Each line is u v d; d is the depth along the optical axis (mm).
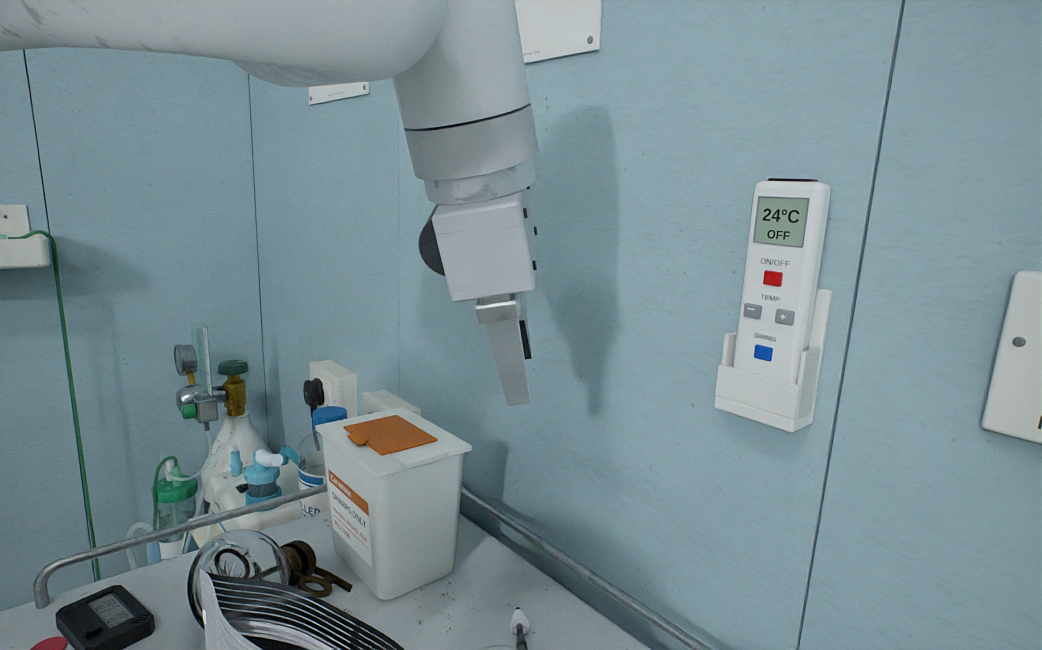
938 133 366
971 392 369
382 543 575
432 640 548
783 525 471
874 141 393
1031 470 352
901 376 397
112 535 1256
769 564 484
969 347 367
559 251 623
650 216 533
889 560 416
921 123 372
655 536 570
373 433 621
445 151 336
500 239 348
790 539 468
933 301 378
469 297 365
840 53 402
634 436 575
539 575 648
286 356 1267
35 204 1075
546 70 607
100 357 1182
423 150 343
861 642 436
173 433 1292
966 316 366
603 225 574
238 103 1249
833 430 437
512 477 727
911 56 372
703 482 523
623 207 554
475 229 346
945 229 369
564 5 574
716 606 527
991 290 356
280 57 222
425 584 620
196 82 1194
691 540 539
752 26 444
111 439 1221
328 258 1052
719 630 527
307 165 1076
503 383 404
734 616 514
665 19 498
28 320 1101
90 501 1219
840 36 401
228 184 1267
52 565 569
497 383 728
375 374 967
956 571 386
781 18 428
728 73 463
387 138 856
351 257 984
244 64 304
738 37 453
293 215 1151
